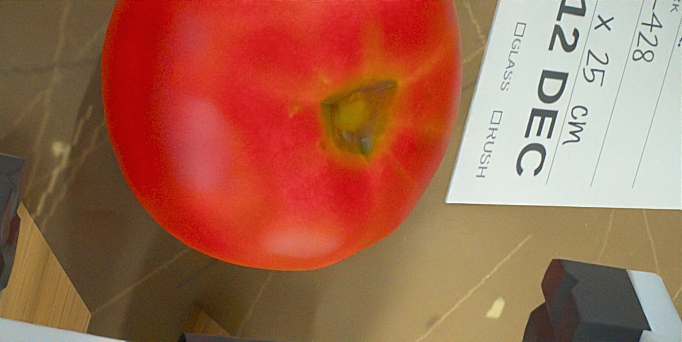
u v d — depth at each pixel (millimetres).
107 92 207
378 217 211
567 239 324
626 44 311
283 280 276
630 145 325
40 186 235
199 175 197
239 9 189
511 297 319
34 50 225
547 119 304
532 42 293
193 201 200
